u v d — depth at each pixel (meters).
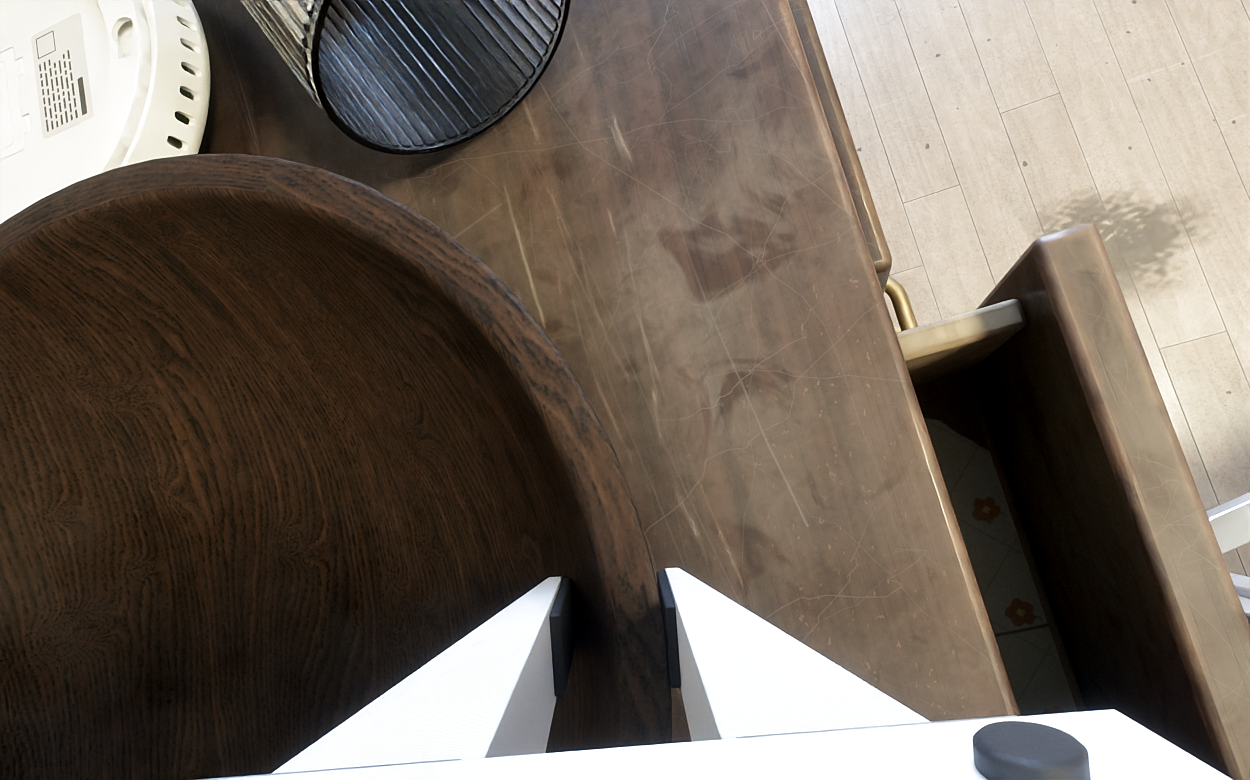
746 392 0.211
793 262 0.212
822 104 0.233
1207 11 0.933
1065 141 0.960
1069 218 0.949
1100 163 0.946
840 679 0.090
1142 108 0.940
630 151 0.228
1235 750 0.189
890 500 0.199
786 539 0.204
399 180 0.248
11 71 0.256
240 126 0.268
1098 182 0.945
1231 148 0.910
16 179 0.250
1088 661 0.285
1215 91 0.921
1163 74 0.938
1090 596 0.258
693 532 0.211
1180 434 0.894
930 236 0.991
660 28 0.230
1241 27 0.921
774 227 0.214
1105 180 0.943
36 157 0.249
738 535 0.208
